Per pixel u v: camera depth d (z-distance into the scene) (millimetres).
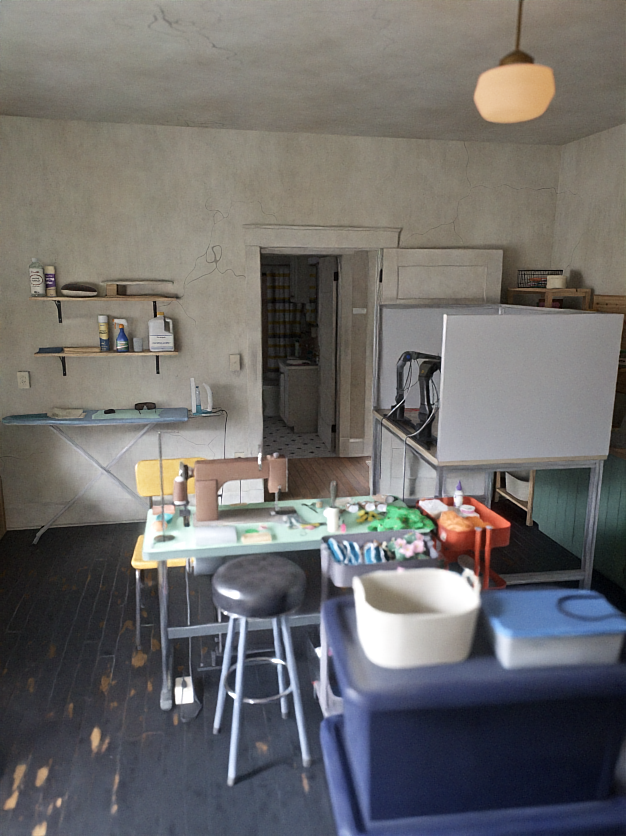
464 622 1694
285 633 2421
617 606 3744
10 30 2773
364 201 4801
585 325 3320
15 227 4389
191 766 2498
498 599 1825
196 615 3596
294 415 7754
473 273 4930
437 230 4955
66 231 4454
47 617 3571
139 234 4547
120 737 2652
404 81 3398
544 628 1674
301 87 3515
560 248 5059
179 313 4714
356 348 6597
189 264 4655
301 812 2290
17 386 4607
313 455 6846
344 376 6617
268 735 2665
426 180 4857
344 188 4753
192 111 4047
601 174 4549
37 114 4192
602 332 3344
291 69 3217
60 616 3582
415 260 4873
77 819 2260
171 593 3843
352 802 1800
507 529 2854
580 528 4252
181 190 4540
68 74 3351
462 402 3300
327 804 2325
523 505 5031
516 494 5193
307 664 3151
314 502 3203
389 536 2799
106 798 2348
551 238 5148
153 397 4807
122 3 2477
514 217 5052
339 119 4209
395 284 4903
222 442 4982
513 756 1721
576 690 1631
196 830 2215
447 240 4987
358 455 6822
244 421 4980
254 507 3128
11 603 3722
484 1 2430
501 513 5198
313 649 3084
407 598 1919
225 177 4577
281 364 7985
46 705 2847
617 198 4392
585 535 3643
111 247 4530
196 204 4578
